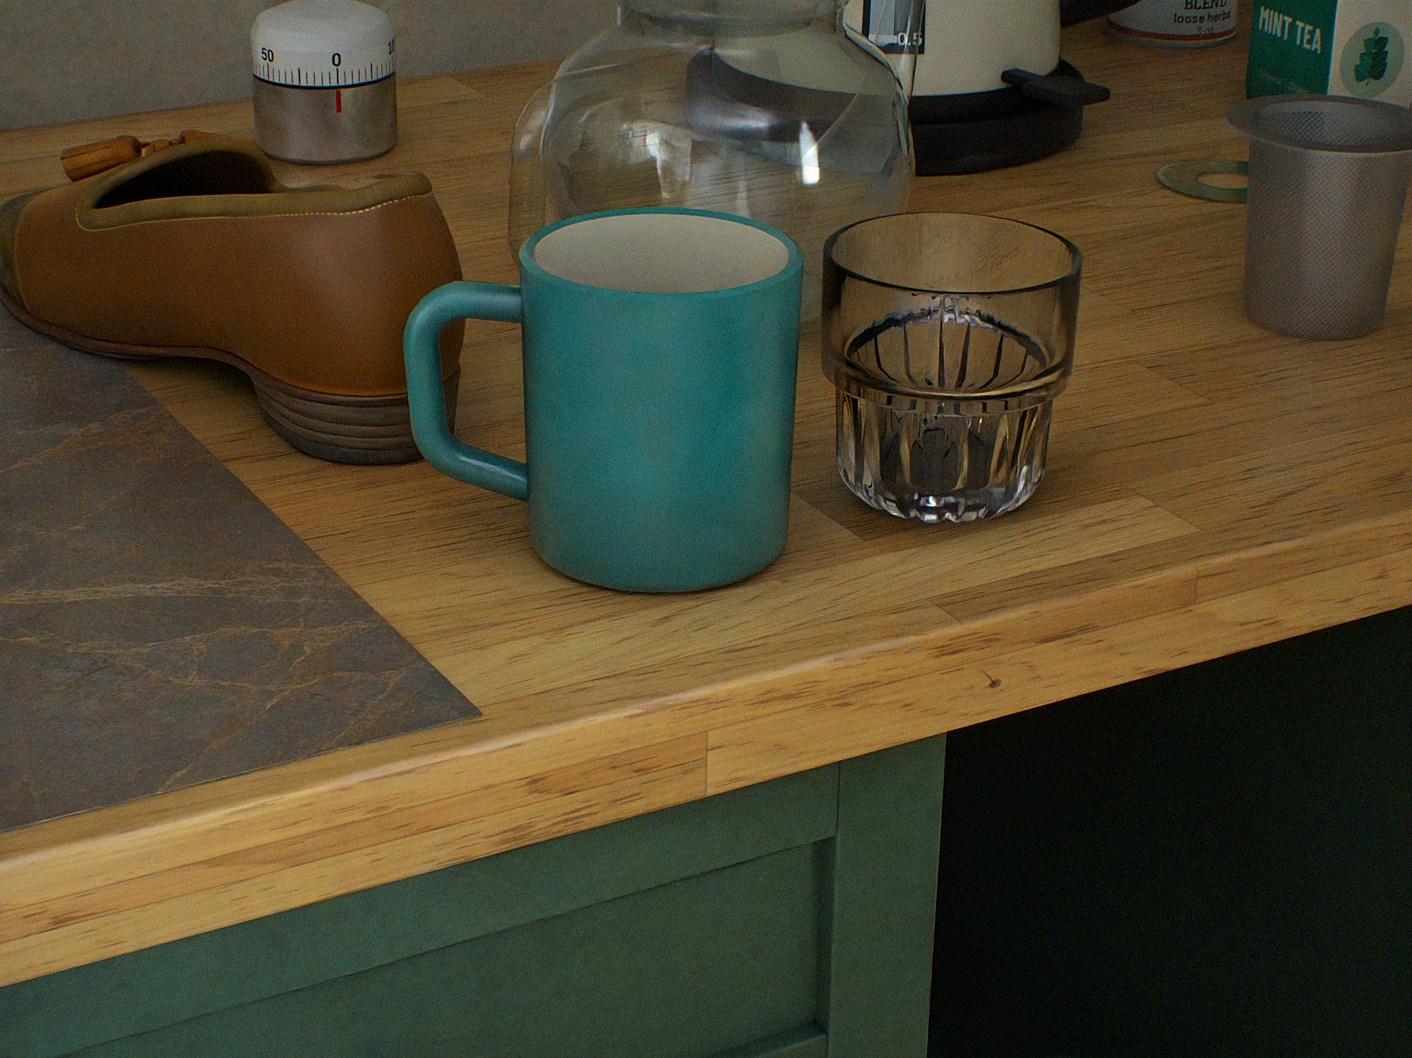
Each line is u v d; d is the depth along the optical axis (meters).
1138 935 1.342
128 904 0.676
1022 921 1.432
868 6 1.161
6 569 0.802
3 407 0.917
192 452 0.885
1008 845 1.430
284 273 0.861
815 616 0.785
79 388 0.934
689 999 0.824
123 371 0.949
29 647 0.756
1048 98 1.156
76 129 1.224
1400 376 0.969
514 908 0.767
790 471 0.810
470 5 1.337
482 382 0.948
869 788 0.818
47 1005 0.701
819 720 0.768
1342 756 1.182
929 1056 1.544
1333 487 0.877
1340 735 1.180
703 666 0.755
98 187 0.936
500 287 0.793
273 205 0.863
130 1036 0.727
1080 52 1.379
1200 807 1.278
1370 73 1.231
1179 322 1.016
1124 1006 1.364
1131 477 0.881
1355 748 1.173
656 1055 0.825
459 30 1.339
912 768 0.823
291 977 0.737
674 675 0.750
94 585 0.793
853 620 0.783
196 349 0.927
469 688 0.741
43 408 0.917
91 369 0.951
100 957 0.678
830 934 0.834
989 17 1.173
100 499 0.849
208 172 0.987
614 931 0.799
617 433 0.772
